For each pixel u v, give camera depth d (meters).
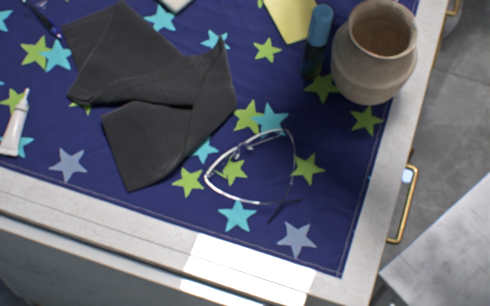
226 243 1.037
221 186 1.069
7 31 1.161
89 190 1.060
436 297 1.077
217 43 1.141
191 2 1.193
